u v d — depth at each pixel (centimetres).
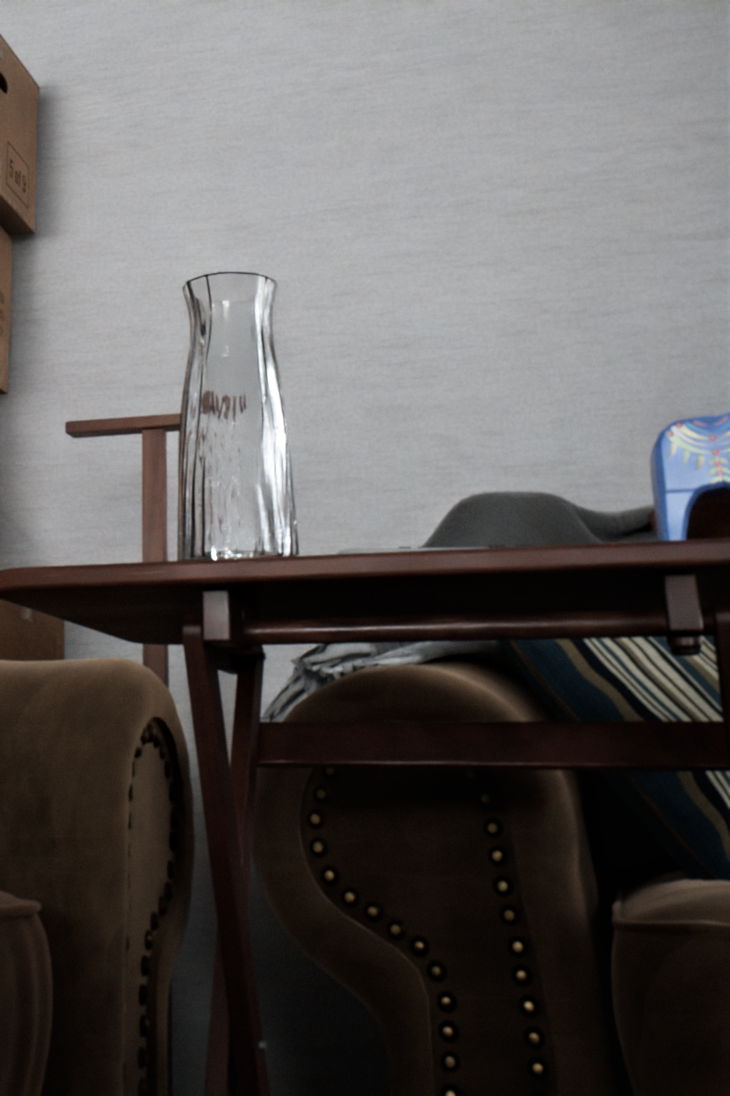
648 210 240.1
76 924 113.2
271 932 223.4
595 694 147.2
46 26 293.8
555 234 244.1
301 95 269.0
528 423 235.4
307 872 126.9
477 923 121.9
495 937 121.1
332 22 271.8
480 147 253.7
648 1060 107.2
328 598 95.4
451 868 124.0
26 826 116.9
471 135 255.0
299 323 254.4
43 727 121.2
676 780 140.0
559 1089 115.2
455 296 246.5
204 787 94.8
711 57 245.0
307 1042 216.7
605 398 232.6
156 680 131.4
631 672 148.3
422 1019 120.0
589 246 241.5
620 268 238.6
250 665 113.5
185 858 133.7
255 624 93.9
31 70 291.5
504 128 253.4
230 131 271.6
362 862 126.5
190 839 135.2
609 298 237.6
